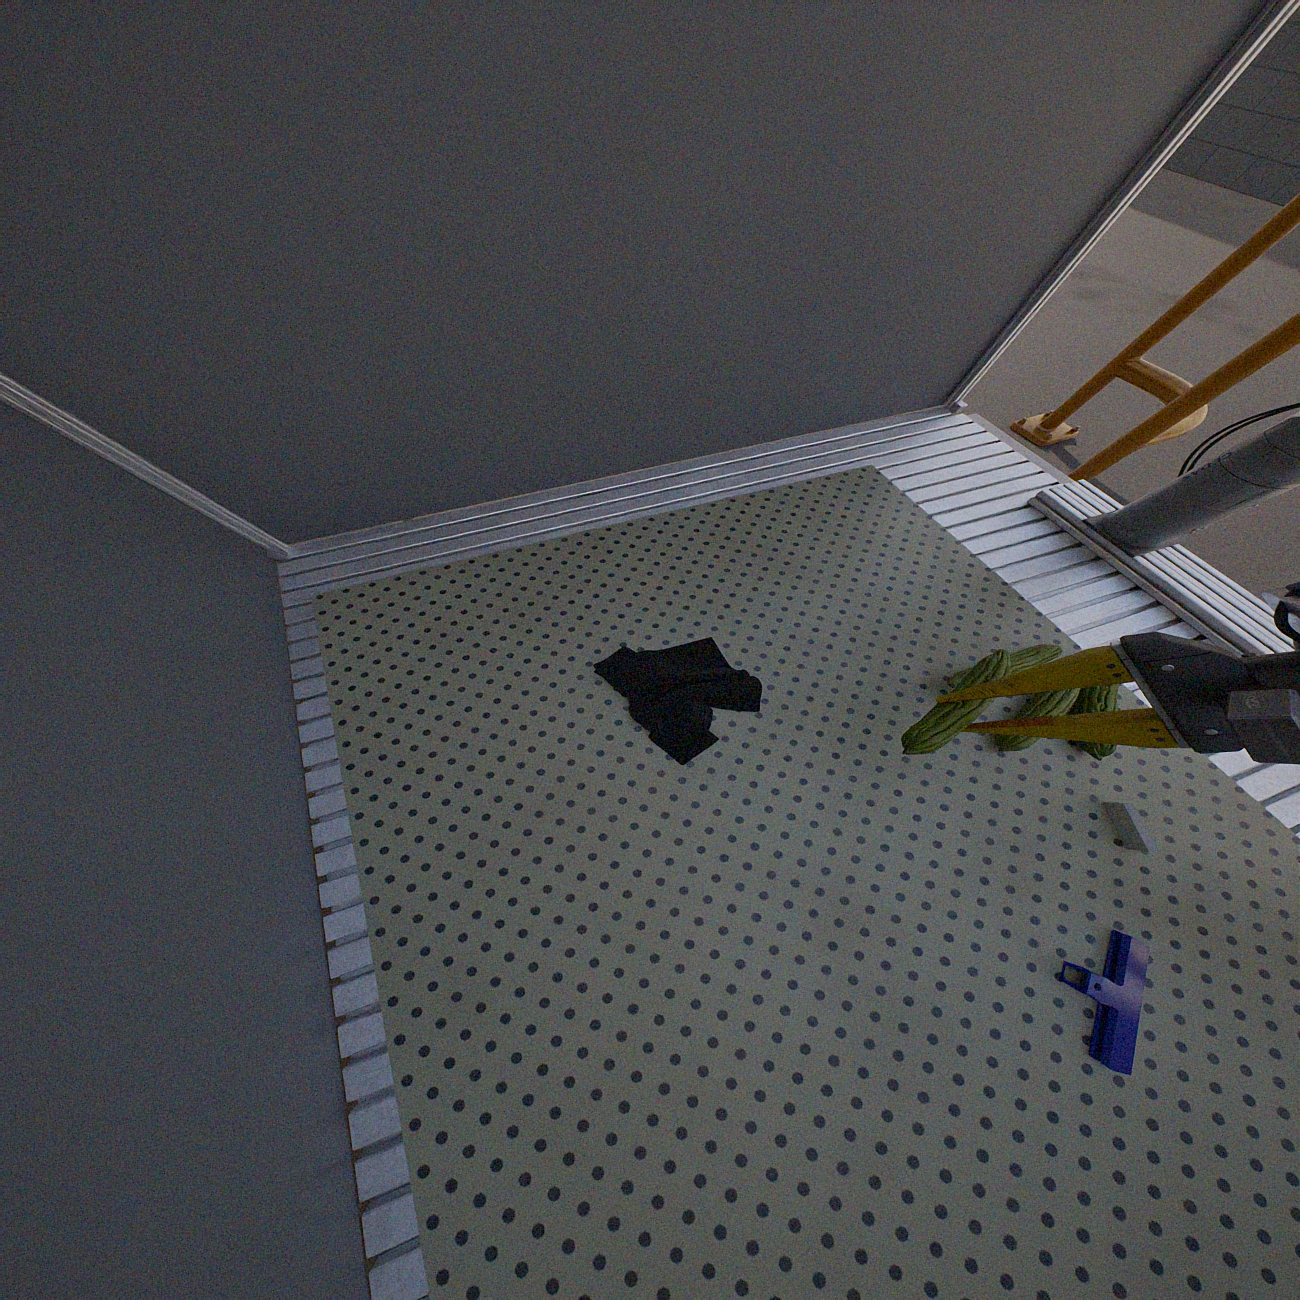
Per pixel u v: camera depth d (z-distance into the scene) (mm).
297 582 589
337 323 387
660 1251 305
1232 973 385
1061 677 323
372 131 291
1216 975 384
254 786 402
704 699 503
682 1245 306
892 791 459
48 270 305
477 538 631
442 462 569
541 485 669
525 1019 366
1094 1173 325
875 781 464
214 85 256
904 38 328
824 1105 342
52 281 310
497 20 265
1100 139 441
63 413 383
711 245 422
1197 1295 297
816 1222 312
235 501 528
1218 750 285
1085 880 420
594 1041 359
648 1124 336
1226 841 438
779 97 337
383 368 436
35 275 305
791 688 517
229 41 245
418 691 511
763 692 514
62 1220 199
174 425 425
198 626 430
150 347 363
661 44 294
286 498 546
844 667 531
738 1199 317
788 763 473
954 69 354
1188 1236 310
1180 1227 312
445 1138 331
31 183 269
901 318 579
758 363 576
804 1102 342
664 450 680
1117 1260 304
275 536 600
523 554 615
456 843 432
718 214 399
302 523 593
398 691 511
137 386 386
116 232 298
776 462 717
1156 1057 357
